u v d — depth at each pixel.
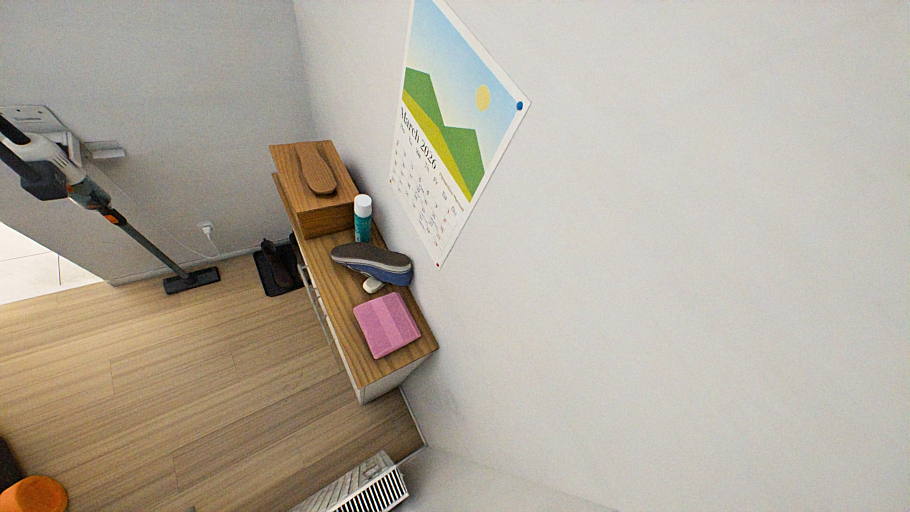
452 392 0.889
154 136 1.076
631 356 0.309
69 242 1.252
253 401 1.485
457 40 0.370
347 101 0.819
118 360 1.410
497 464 0.764
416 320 0.859
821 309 0.182
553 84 0.282
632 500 0.380
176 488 1.258
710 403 0.257
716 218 0.210
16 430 1.207
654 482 0.339
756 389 0.224
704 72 0.191
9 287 1.425
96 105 0.929
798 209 0.176
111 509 1.178
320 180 0.802
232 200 1.470
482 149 0.399
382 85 0.598
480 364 0.645
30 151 0.819
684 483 0.306
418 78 0.474
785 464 0.225
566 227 0.325
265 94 1.137
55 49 0.794
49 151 0.848
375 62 0.591
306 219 0.805
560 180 0.312
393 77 0.548
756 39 0.168
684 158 0.215
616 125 0.247
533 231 0.371
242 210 1.552
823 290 0.178
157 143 1.099
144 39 0.858
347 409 1.588
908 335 0.158
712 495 0.284
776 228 0.186
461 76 0.386
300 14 0.927
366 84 0.666
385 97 0.605
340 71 0.786
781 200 0.181
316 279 0.831
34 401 1.262
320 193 0.789
